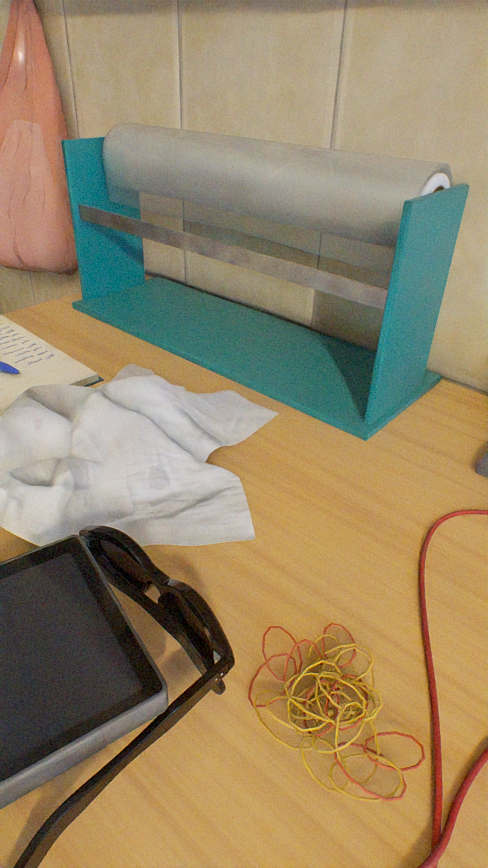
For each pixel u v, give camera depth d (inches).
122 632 11.54
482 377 24.79
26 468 17.98
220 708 12.42
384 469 19.96
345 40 22.89
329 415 22.19
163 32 28.75
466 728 12.20
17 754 9.47
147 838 10.31
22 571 12.83
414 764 11.54
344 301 28.00
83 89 34.44
